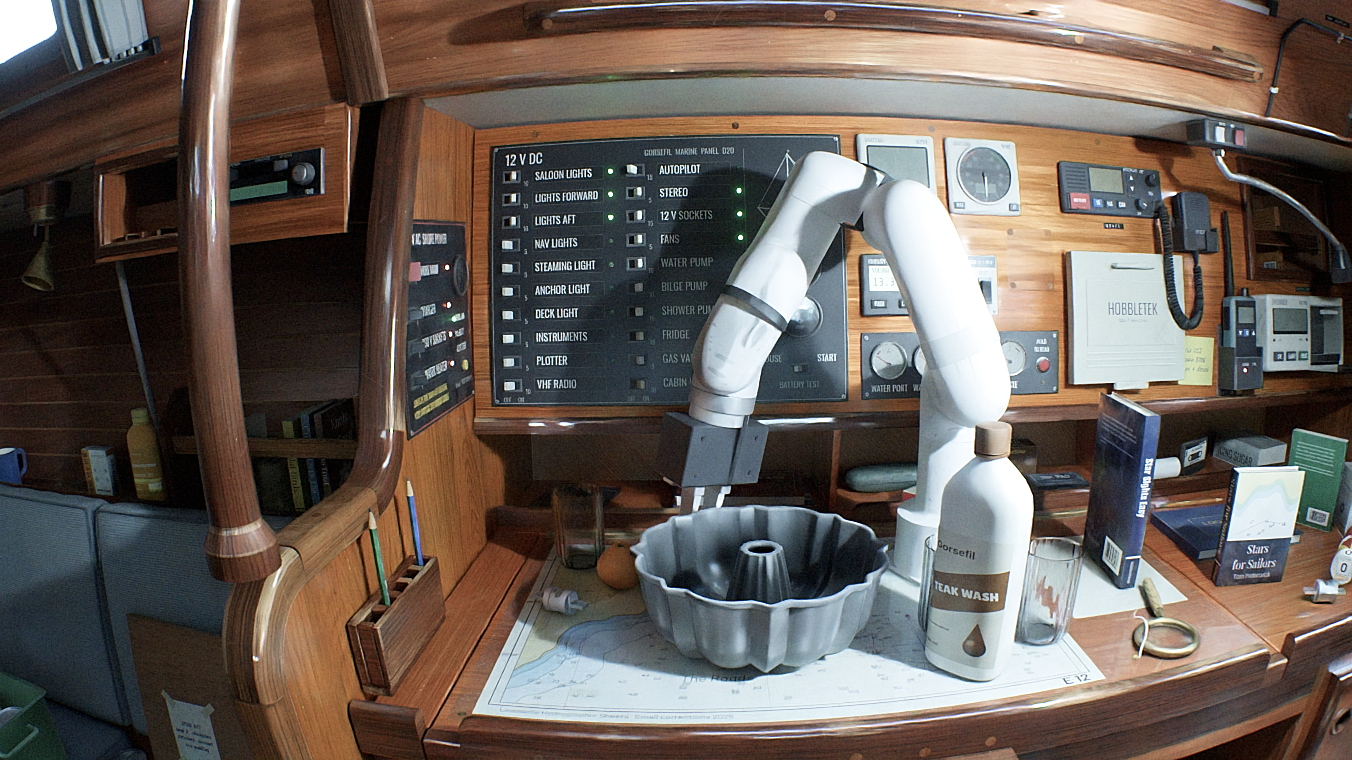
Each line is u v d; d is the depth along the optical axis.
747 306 0.781
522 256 0.981
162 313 1.280
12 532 0.943
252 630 0.434
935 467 0.841
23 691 0.775
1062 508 1.047
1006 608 0.602
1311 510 0.810
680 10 0.621
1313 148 0.778
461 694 0.634
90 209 1.235
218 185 0.407
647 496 1.213
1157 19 0.630
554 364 0.984
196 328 0.408
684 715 0.611
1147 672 0.579
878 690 0.631
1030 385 0.960
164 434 1.071
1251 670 0.524
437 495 0.841
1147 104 0.713
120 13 0.573
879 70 0.702
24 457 1.220
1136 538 0.744
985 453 0.609
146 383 1.044
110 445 1.278
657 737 0.545
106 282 1.274
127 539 0.956
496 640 0.743
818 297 0.968
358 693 0.584
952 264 0.704
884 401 0.972
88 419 1.275
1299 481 0.661
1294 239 0.953
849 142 0.963
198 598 0.956
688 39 0.692
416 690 0.634
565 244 0.978
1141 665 0.593
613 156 0.972
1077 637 0.673
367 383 0.703
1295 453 0.844
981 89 0.754
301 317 1.287
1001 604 0.600
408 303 0.764
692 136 0.967
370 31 0.666
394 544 0.707
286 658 0.475
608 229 0.976
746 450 0.887
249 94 0.711
